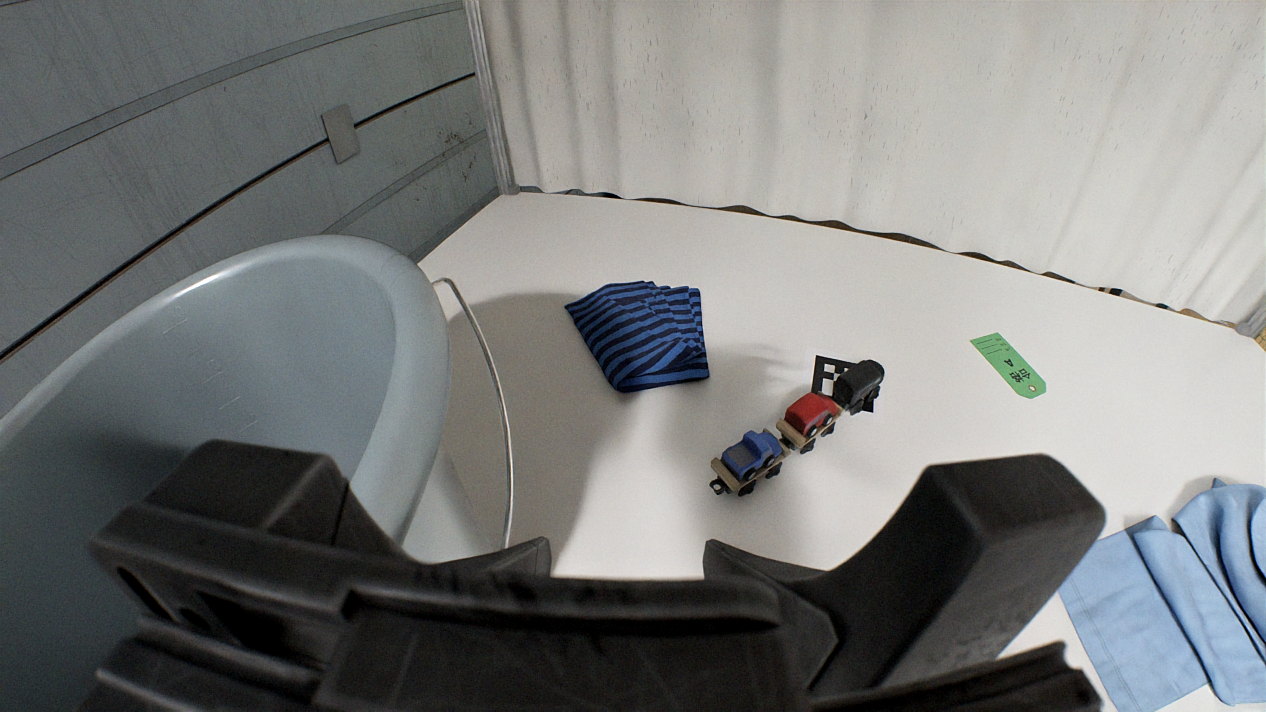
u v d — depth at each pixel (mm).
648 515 386
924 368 485
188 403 226
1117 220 503
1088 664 231
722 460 384
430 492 167
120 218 389
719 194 772
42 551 128
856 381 420
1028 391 441
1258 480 296
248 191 561
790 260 656
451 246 752
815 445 425
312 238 219
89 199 348
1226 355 441
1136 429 379
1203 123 373
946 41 485
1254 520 243
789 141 669
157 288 457
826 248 678
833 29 532
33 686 92
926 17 471
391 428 120
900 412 443
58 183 311
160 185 429
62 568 135
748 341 536
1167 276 509
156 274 452
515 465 430
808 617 61
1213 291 487
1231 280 456
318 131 650
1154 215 480
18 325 298
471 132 1025
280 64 540
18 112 256
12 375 296
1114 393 422
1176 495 311
